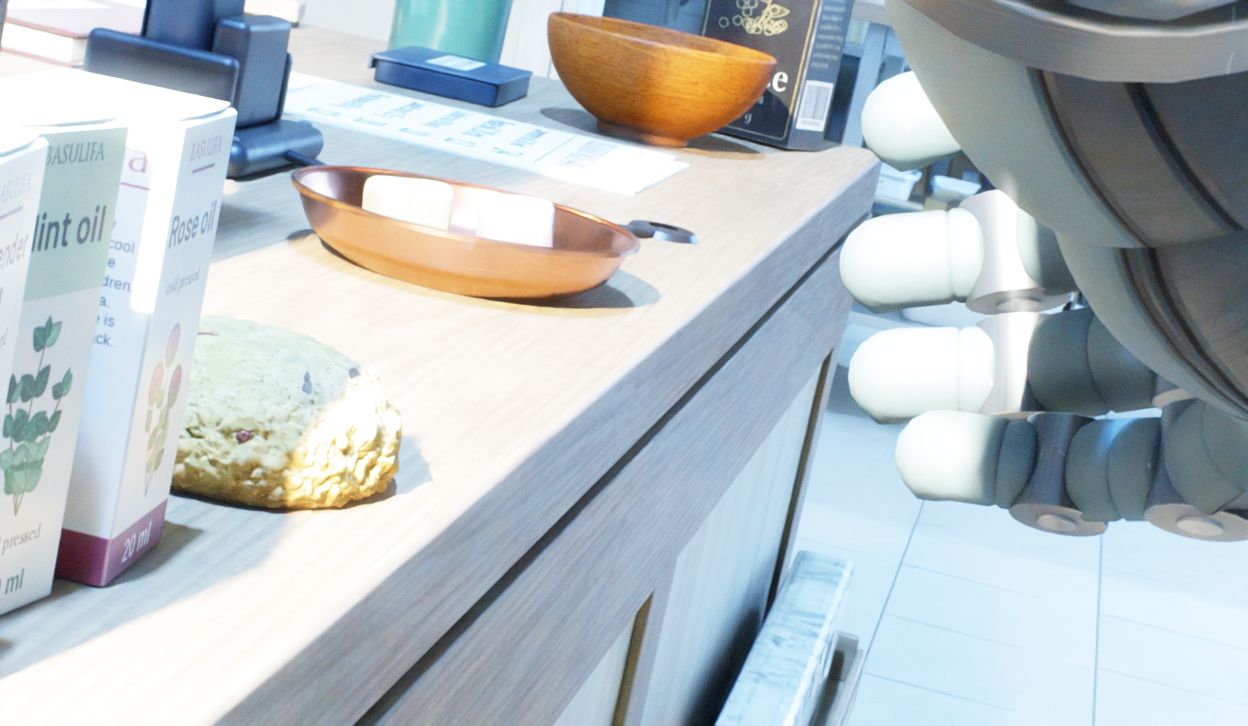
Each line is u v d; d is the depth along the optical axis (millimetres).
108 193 423
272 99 978
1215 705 3836
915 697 3571
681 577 1041
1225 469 344
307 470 520
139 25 1211
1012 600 4192
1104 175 249
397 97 1262
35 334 412
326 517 523
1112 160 247
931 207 5667
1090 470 374
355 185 858
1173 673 3961
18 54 1139
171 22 939
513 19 3076
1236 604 4477
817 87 1419
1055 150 247
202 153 449
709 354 917
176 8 938
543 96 1435
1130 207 254
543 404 667
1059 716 3622
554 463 653
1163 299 270
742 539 1266
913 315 5362
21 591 430
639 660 930
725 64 1274
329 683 473
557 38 1296
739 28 1415
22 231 384
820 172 1344
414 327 731
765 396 1149
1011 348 406
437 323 743
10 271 382
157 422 461
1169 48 221
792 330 1199
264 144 940
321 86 1242
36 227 403
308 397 524
